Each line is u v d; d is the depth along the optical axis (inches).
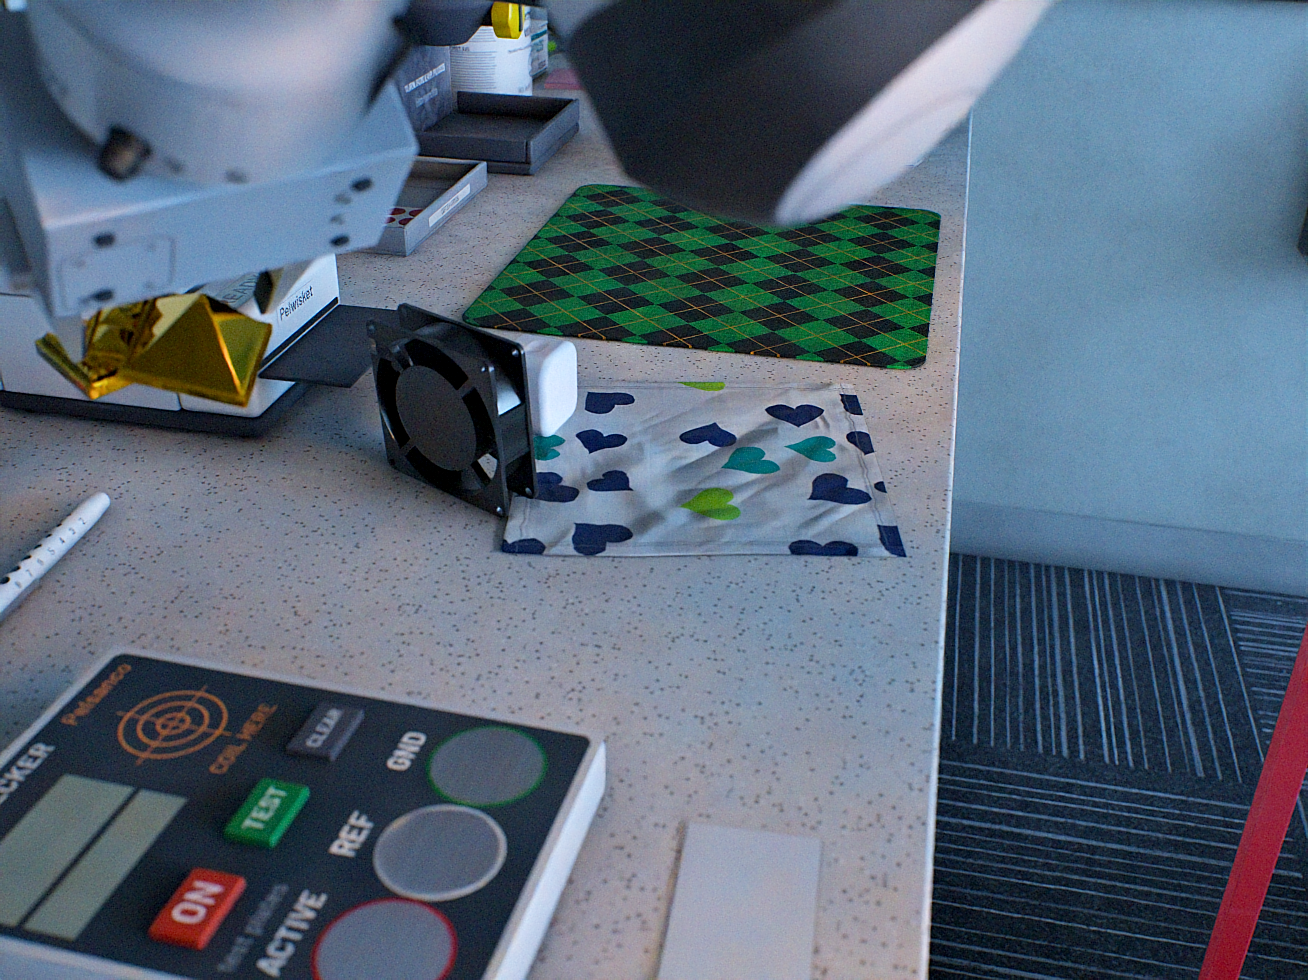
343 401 32.82
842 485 29.39
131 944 16.53
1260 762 75.71
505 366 27.10
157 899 17.16
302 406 32.55
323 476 29.52
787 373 34.62
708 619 24.97
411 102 50.93
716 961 17.98
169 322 20.63
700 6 10.32
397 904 17.13
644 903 18.89
